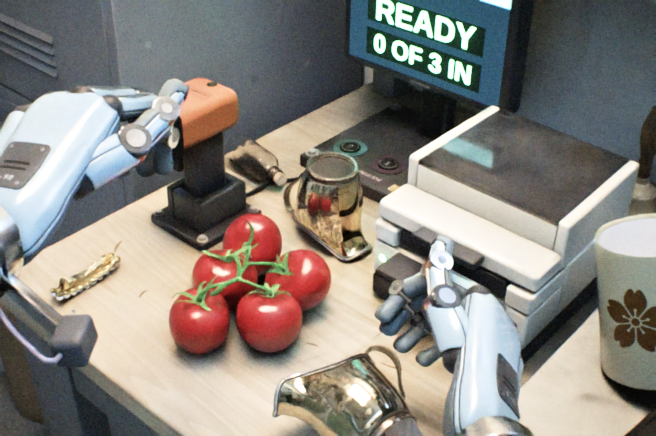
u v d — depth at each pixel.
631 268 0.679
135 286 0.923
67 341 0.443
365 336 0.865
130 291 0.916
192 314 0.804
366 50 1.116
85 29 1.025
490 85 1.010
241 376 0.816
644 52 1.060
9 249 0.484
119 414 0.916
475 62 1.010
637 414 0.716
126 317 0.882
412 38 1.058
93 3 0.990
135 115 0.590
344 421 0.699
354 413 0.697
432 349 0.724
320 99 1.328
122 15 0.983
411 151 1.129
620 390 0.740
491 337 0.626
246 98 1.201
